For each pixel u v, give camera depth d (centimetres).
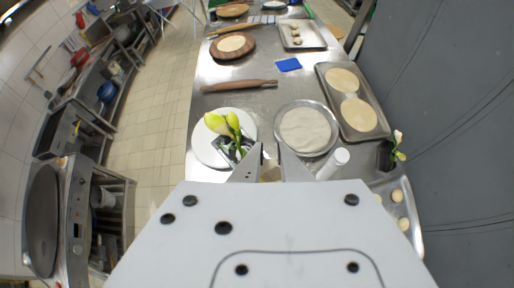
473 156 24.6
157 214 5.4
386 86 62.6
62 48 109.3
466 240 22.9
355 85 71.4
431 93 38.6
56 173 74.3
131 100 199.8
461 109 27.6
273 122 62.1
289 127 63.6
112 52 203.6
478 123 22.1
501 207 13.3
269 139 63.8
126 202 124.9
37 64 76.5
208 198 6.5
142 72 225.2
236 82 72.7
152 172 150.9
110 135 178.0
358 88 70.8
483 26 12.2
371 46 65.0
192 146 61.5
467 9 14.4
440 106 35.7
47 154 82.1
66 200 65.5
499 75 12.6
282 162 14.5
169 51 239.9
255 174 12.4
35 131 84.6
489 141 18.9
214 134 62.8
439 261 31.8
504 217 11.6
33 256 39.7
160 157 157.1
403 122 56.0
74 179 74.0
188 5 340.0
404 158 41.7
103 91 165.2
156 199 139.0
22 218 51.1
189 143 66.1
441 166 37.6
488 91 17.2
